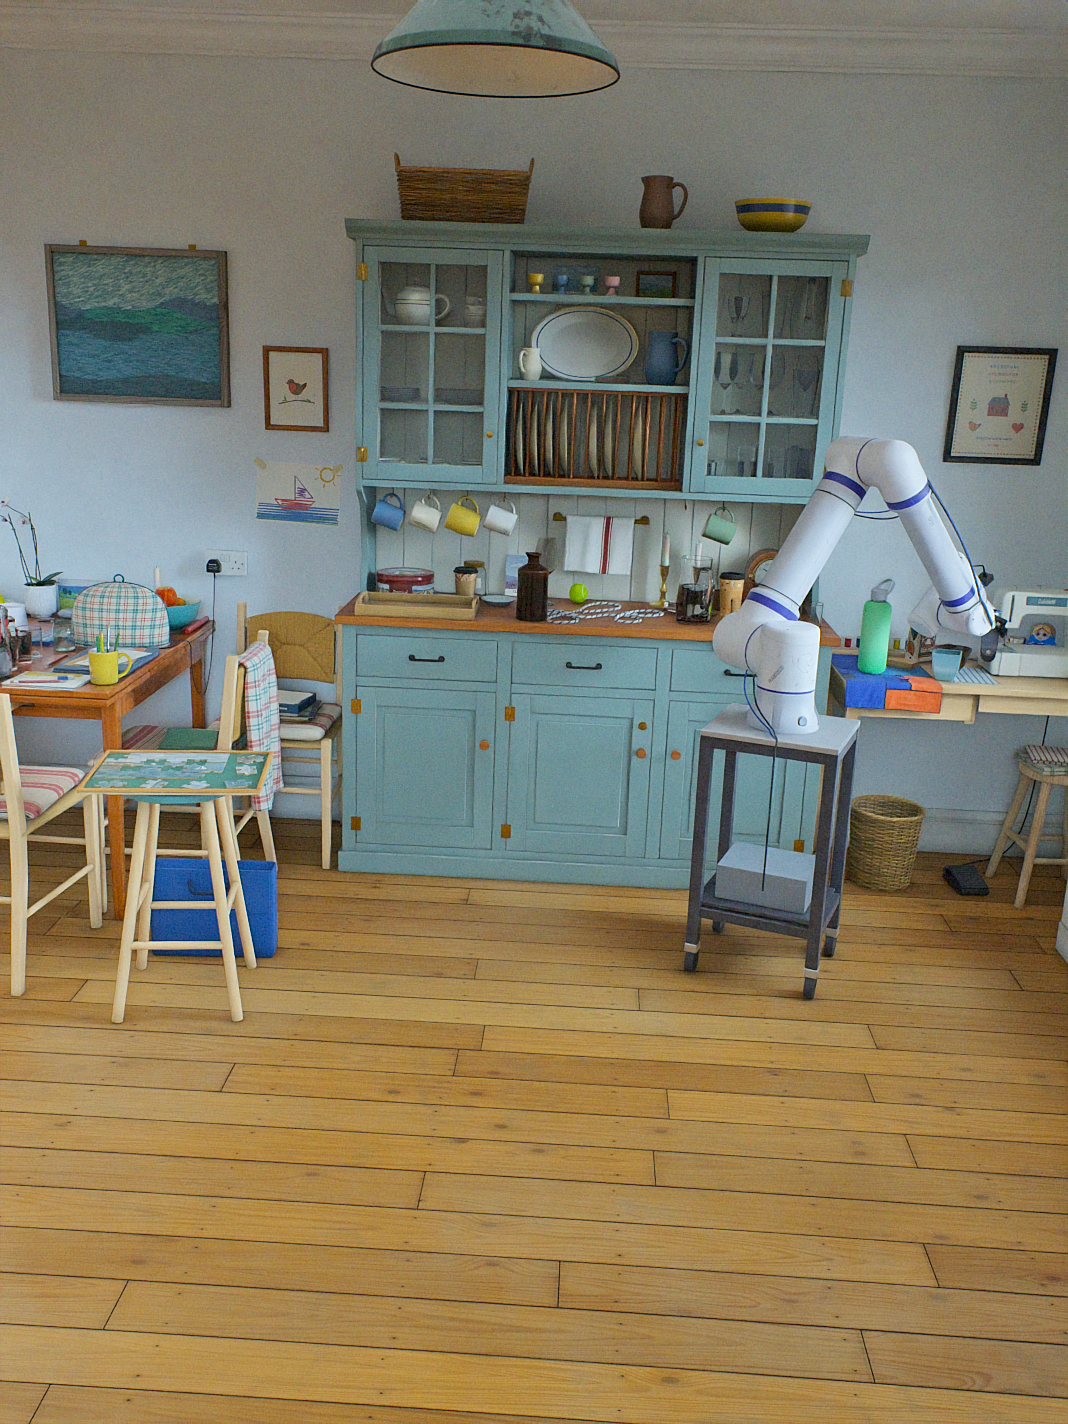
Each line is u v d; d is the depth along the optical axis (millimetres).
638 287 4271
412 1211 2653
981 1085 3205
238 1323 2335
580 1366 2264
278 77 4224
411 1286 2441
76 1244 2524
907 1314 2420
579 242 4006
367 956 3762
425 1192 2714
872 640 4176
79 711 3777
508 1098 3068
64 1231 2560
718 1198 2731
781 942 3955
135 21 4143
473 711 4223
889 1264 2552
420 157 4262
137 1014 3392
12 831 3399
